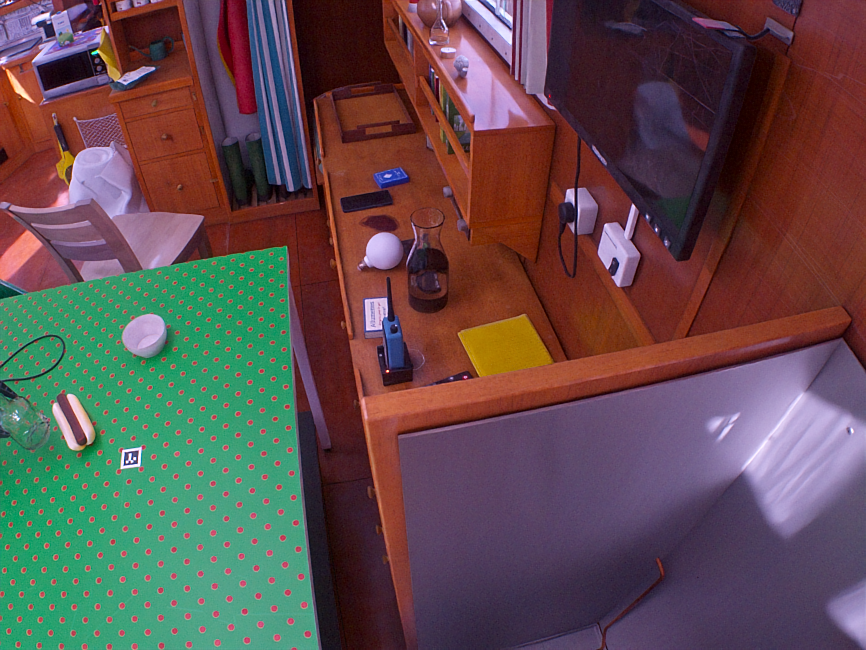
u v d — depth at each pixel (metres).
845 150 0.436
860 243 0.443
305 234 2.862
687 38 0.515
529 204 1.256
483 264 1.500
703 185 0.560
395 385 1.246
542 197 1.248
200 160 2.640
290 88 2.495
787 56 0.476
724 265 0.676
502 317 1.375
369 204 1.666
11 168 3.506
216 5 2.443
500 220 1.274
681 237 0.620
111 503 0.930
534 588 0.837
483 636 1.052
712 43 0.478
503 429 0.441
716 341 0.451
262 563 0.871
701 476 0.639
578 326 1.201
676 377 0.458
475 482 0.501
